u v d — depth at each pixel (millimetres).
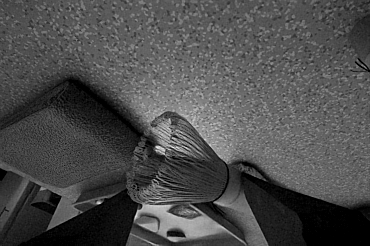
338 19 178
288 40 193
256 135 285
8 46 222
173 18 188
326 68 209
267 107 250
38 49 221
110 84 245
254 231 531
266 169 338
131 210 160
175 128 140
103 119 258
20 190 2020
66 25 201
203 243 592
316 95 232
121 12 188
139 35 202
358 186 350
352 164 311
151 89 245
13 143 304
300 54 201
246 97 242
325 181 348
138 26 196
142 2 181
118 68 229
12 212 1885
